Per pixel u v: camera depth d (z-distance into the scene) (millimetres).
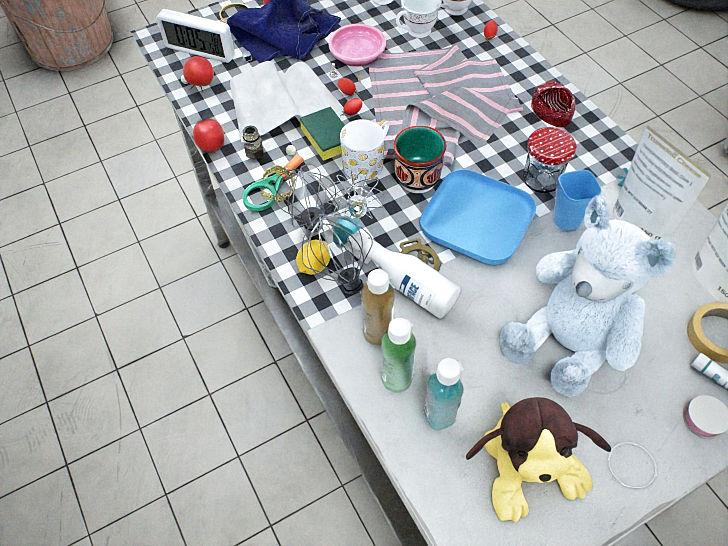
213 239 2232
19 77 2696
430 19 1480
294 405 1906
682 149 2405
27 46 2651
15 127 2541
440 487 978
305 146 1355
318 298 1158
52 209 2318
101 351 2013
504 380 1068
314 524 1727
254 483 1788
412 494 974
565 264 1013
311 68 1483
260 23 1476
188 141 1808
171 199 2331
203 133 1295
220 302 2098
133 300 2109
